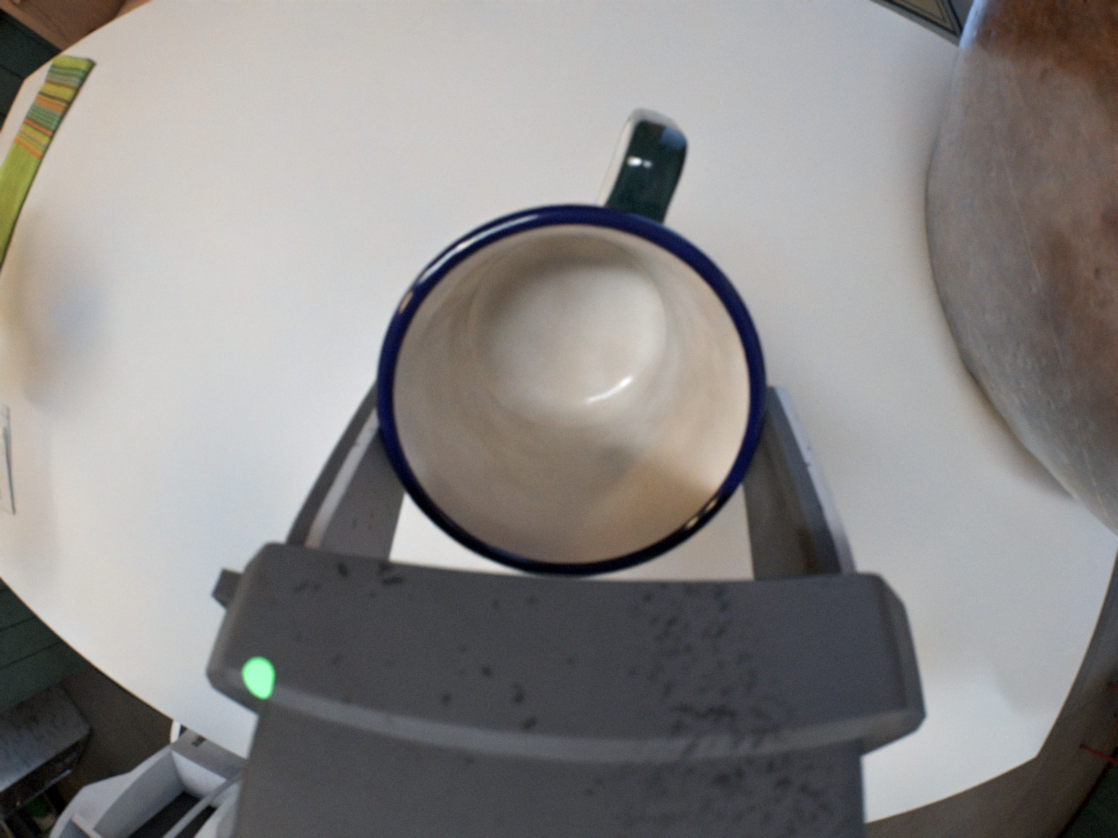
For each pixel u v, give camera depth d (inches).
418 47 11.41
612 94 11.34
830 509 3.40
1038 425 6.96
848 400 11.23
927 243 11.23
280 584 2.46
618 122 11.34
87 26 17.06
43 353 11.50
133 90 11.55
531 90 11.36
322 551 2.64
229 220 11.42
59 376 11.48
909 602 11.16
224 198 11.43
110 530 11.41
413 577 2.55
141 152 11.50
